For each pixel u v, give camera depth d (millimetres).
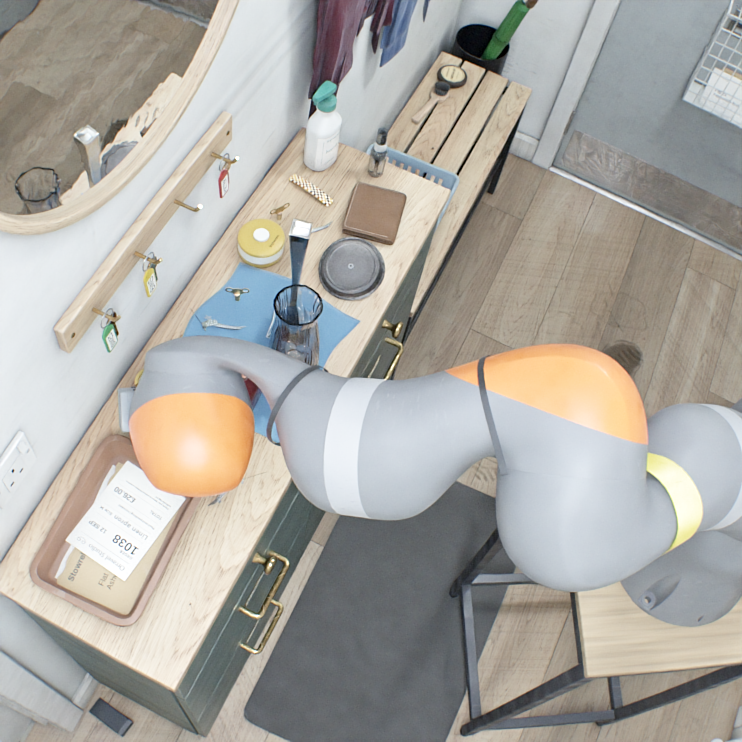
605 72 2532
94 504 1250
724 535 1158
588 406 761
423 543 2249
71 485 1265
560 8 2418
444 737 2022
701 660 1288
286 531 1609
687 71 2400
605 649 1280
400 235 1557
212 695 1648
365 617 2140
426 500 840
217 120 1258
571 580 774
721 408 918
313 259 1509
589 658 1271
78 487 1229
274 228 1482
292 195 1569
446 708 2057
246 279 1471
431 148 2293
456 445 804
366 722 2017
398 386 844
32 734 1898
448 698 2069
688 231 2880
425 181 1624
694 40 2309
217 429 882
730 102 2349
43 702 1609
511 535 793
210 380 901
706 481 846
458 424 798
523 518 775
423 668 2097
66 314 1077
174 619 1194
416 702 2054
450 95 2399
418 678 2083
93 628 1172
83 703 1922
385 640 2118
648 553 809
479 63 2492
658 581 1277
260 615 1457
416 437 805
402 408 817
